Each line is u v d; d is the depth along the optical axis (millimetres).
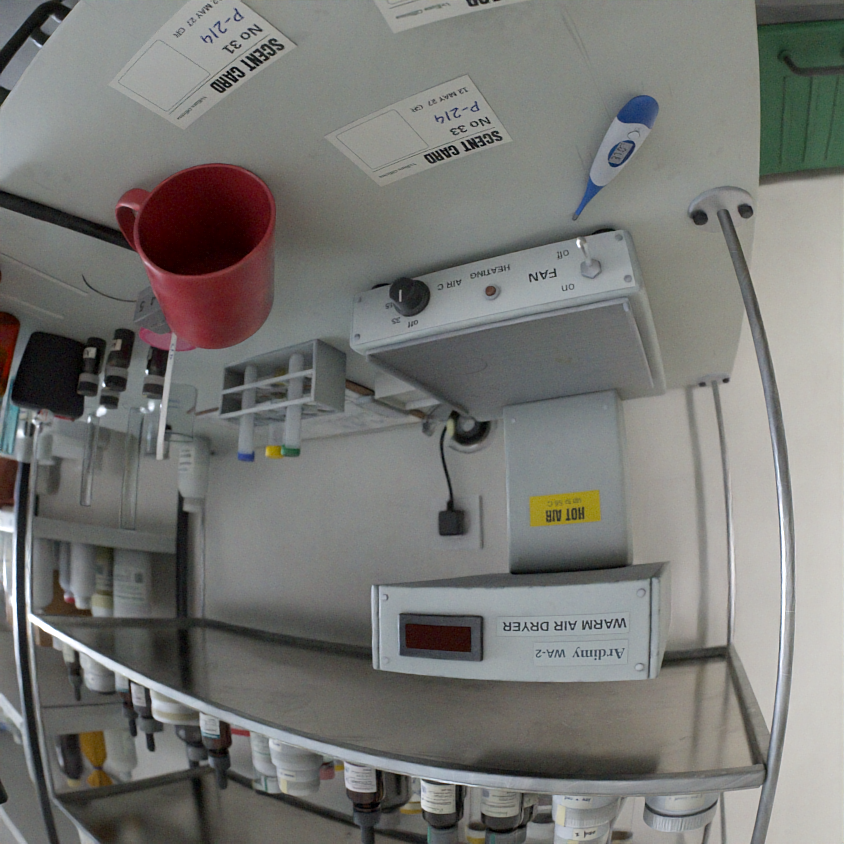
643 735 324
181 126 231
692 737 295
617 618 280
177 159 258
